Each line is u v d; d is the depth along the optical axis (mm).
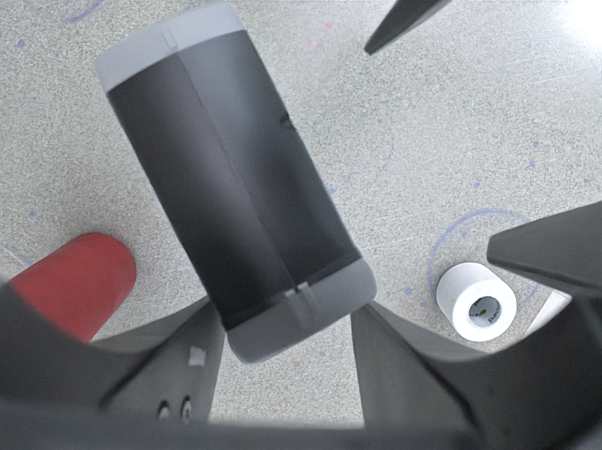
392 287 306
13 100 274
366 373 122
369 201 291
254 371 323
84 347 52
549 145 282
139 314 312
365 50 104
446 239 298
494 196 290
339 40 267
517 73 271
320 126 279
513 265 106
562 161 284
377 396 108
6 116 277
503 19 262
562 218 109
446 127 279
